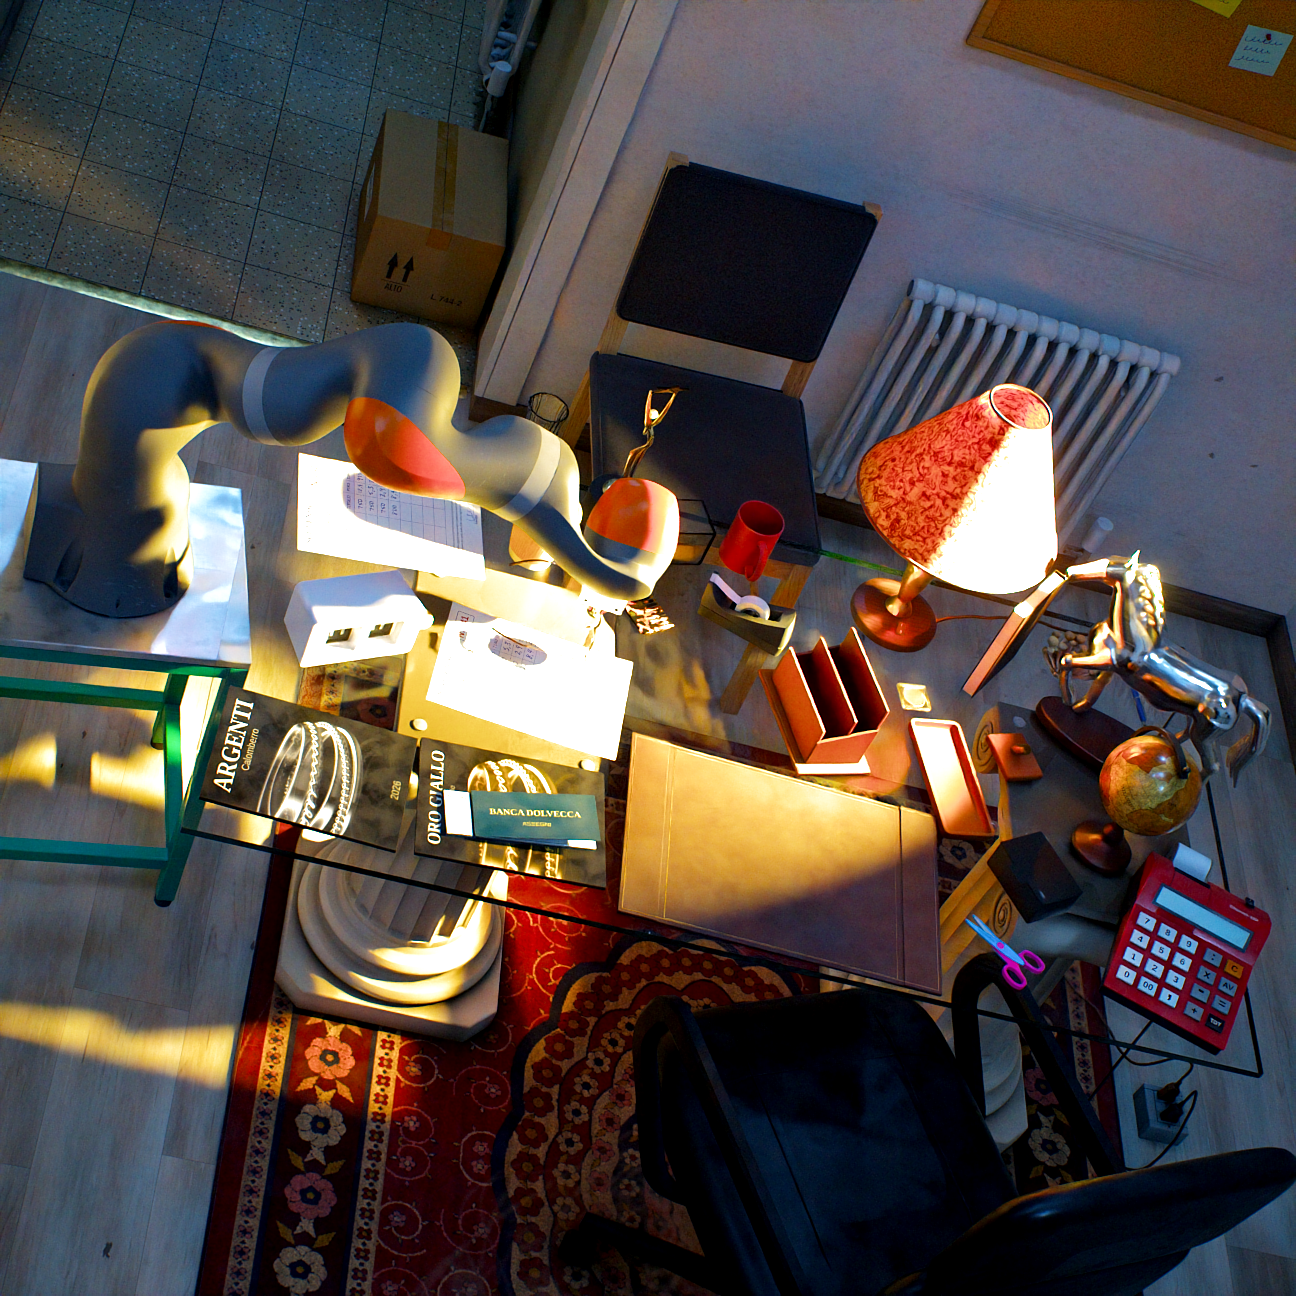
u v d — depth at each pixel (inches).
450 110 227.82
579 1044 159.56
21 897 152.91
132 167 206.04
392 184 200.44
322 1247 143.26
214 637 138.85
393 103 225.45
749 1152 124.43
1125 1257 114.75
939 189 180.75
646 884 131.36
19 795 158.16
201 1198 143.01
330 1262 142.78
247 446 187.66
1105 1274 119.86
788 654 143.70
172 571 138.52
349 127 220.53
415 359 121.05
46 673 165.78
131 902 155.47
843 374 194.40
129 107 211.51
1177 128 176.14
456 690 136.68
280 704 131.23
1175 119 175.57
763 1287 127.57
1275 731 206.78
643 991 164.36
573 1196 151.50
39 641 134.28
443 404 121.58
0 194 197.89
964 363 186.68
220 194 207.60
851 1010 141.89
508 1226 148.48
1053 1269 112.12
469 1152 151.11
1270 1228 169.25
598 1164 153.73
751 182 171.08
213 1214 142.32
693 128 177.35
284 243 206.05
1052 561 146.11
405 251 200.01
